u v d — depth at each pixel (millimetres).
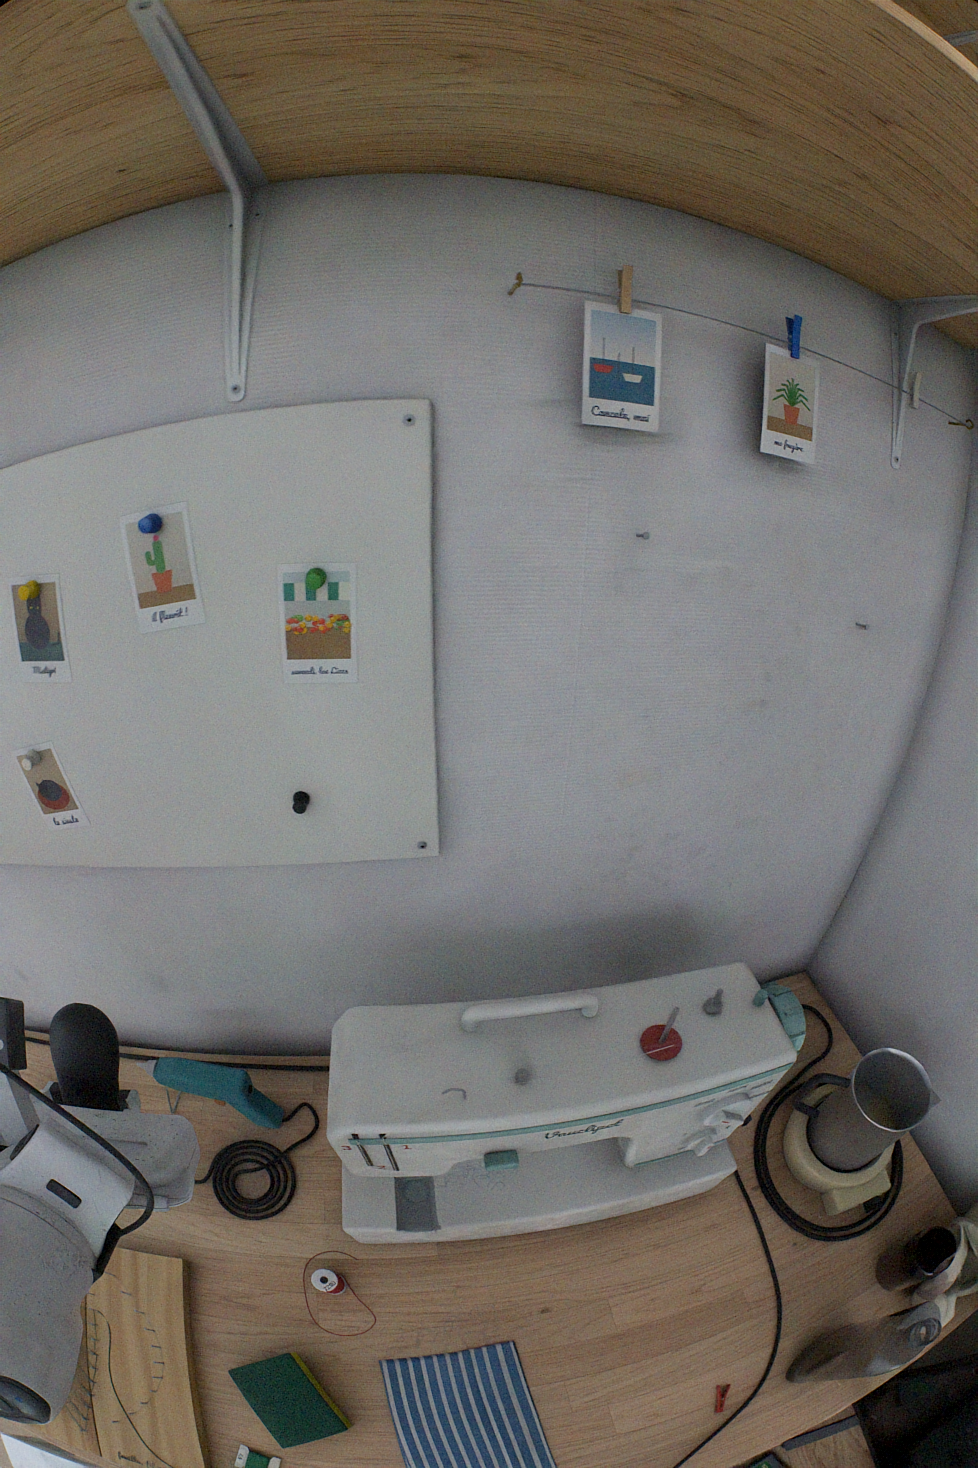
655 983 396
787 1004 371
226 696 367
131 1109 283
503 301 281
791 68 69
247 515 313
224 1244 342
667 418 334
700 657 429
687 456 349
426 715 402
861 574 417
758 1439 124
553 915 540
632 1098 307
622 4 55
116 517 292
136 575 313
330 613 354
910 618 449
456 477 336
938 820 484
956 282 200
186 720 369
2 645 307
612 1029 359
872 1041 549
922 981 482
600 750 454
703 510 371
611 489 355
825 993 664
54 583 299
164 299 235
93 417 262
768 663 443
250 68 85
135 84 64
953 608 444
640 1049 342
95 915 451
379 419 301
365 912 497
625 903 551
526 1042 350
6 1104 169
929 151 81
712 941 620
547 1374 246
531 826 480
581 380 315
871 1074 430
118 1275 256
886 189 136
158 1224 339
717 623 417
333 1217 397
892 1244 293
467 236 254
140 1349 185
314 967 524
